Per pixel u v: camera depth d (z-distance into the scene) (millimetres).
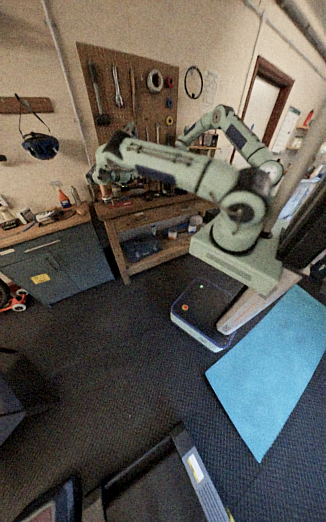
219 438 720
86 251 1127
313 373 943
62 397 833
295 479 585
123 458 653
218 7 716
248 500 546
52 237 897
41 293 1134
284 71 1207
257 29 878
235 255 423
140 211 1038
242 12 776
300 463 624
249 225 321
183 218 2066
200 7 687
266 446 681
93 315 1289
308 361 1002
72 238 986
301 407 805
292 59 1154
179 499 495
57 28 535
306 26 952
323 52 1192
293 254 393
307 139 293
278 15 865
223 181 281
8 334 1091
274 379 930
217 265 479
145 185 1297
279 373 956
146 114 971
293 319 1271
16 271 894
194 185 314
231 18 778
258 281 400
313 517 496
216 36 817
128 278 1490
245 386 906
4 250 770
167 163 310
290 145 2120
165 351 1099
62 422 742
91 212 1326
